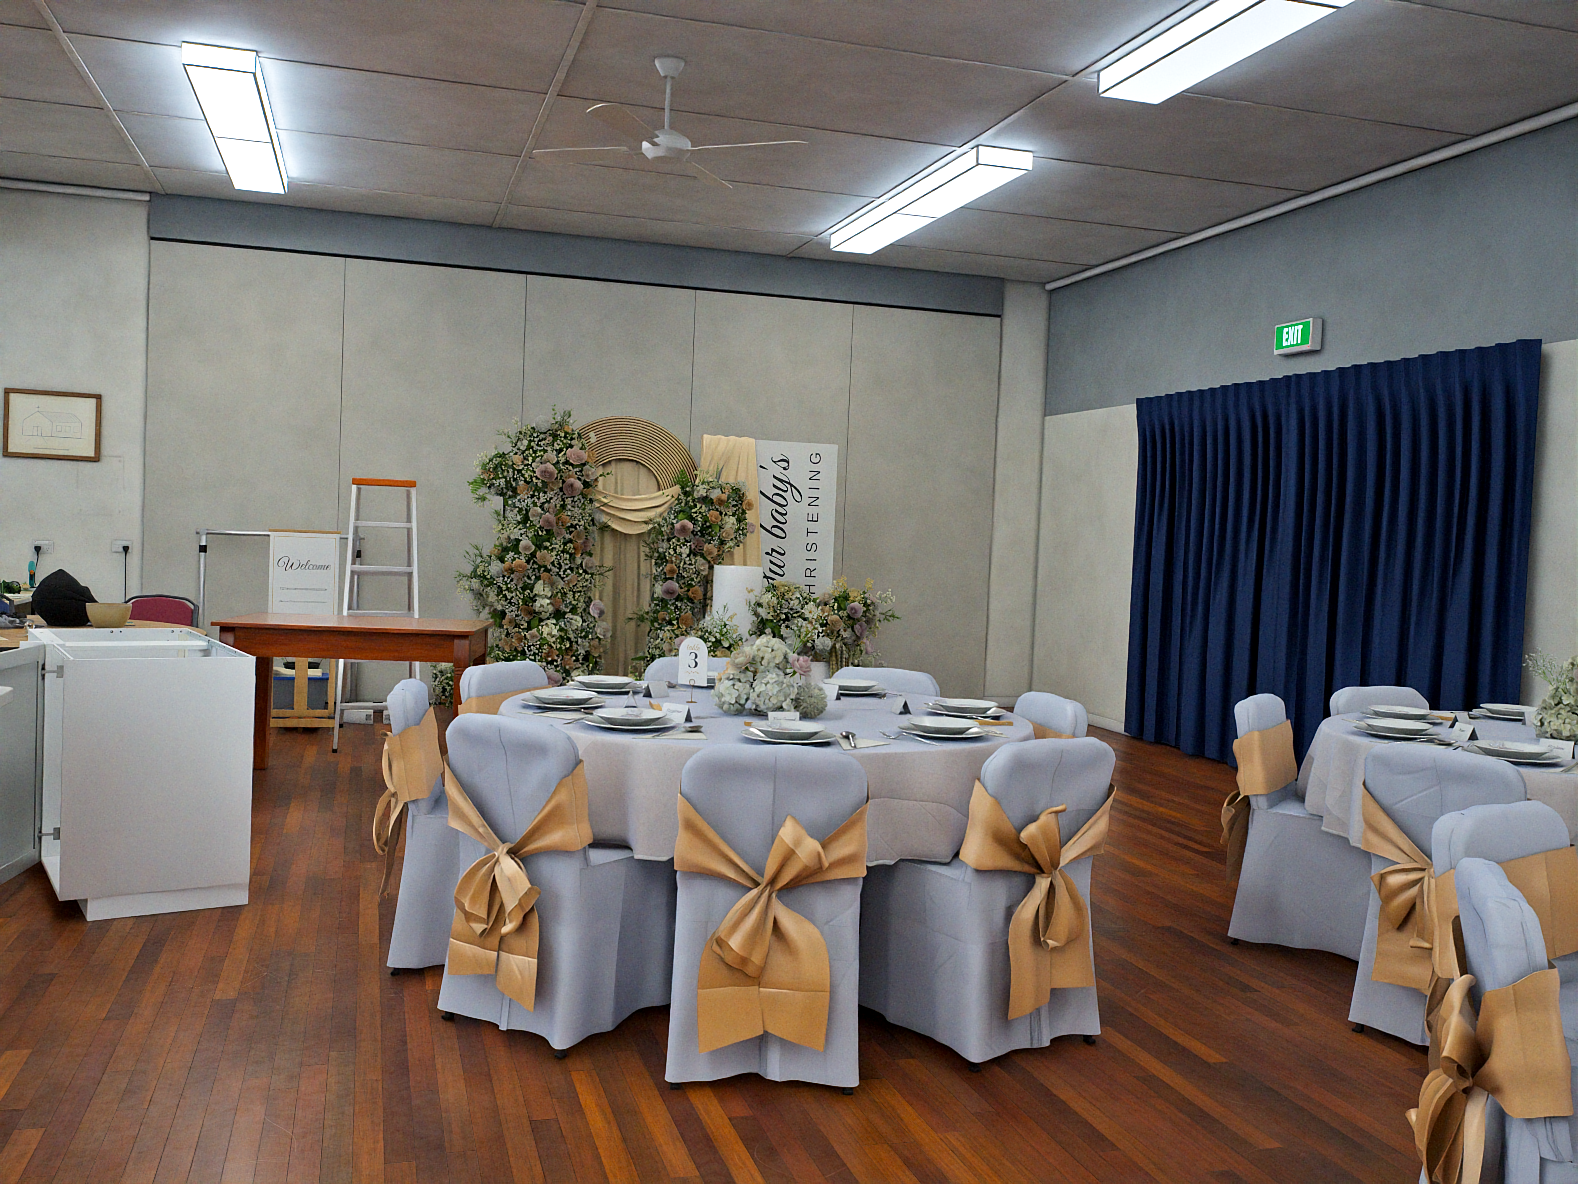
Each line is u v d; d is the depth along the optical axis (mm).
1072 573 10366
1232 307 8525
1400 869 3613
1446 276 6827
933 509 10617
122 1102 3010
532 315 9694
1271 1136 3080
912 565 10591
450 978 3572
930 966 3530
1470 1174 2101
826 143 7196
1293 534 7701
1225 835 4686
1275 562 7914
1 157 8207
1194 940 4599
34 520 8900
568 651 8757
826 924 3230
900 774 3555
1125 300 9745
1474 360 6441
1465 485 6621
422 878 3909
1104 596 9907
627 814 3559
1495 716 4792
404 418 9485
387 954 4101
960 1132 3033
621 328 9874
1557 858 2806
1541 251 6274
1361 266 7419
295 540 8051
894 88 6269
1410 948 3600
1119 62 5762
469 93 6601
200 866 4467
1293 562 7715
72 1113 2945
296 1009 3616
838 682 4877
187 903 4461
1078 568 10281
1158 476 9073
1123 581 9663
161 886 4407
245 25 5802
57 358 8892
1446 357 6647
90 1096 3033
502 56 6056
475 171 8075
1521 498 6216
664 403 9988
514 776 3438
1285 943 4497
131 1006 3589
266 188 8284
